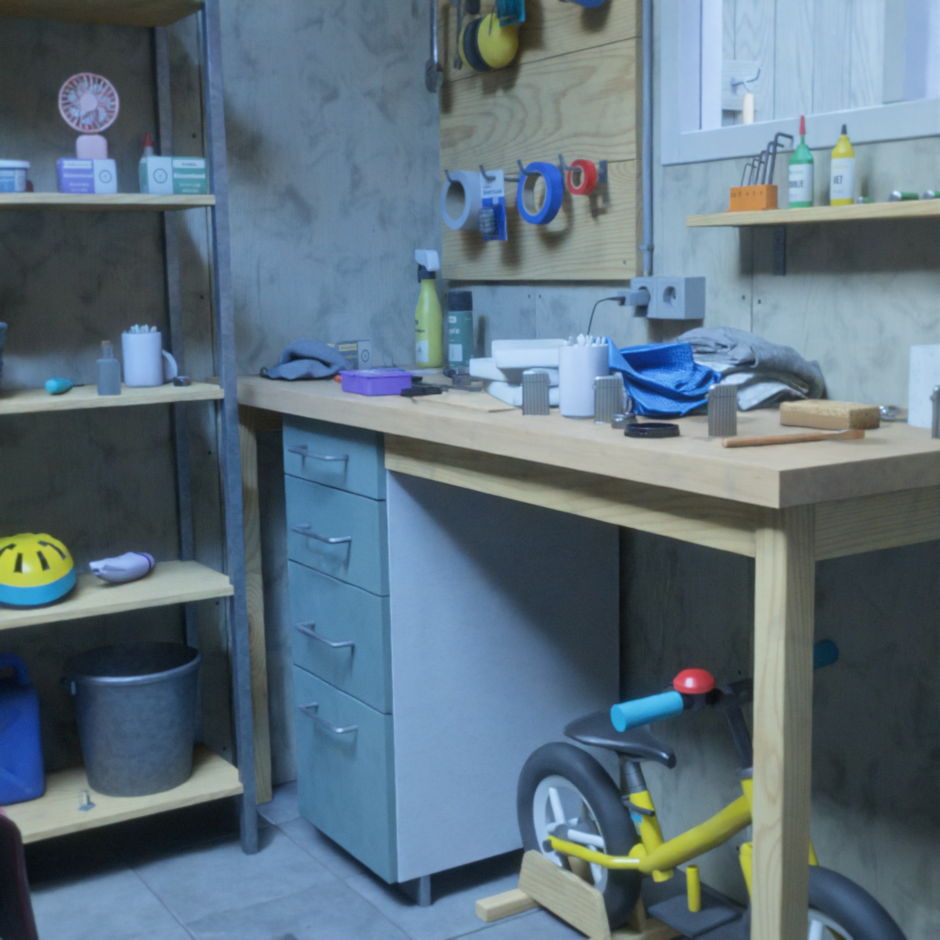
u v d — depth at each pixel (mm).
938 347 1717
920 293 1894
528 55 2596
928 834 1976
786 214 1943
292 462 2486
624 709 1759
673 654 2431
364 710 2332
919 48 1884
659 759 2005
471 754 2370
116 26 2557
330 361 2621
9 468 2551
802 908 1511
